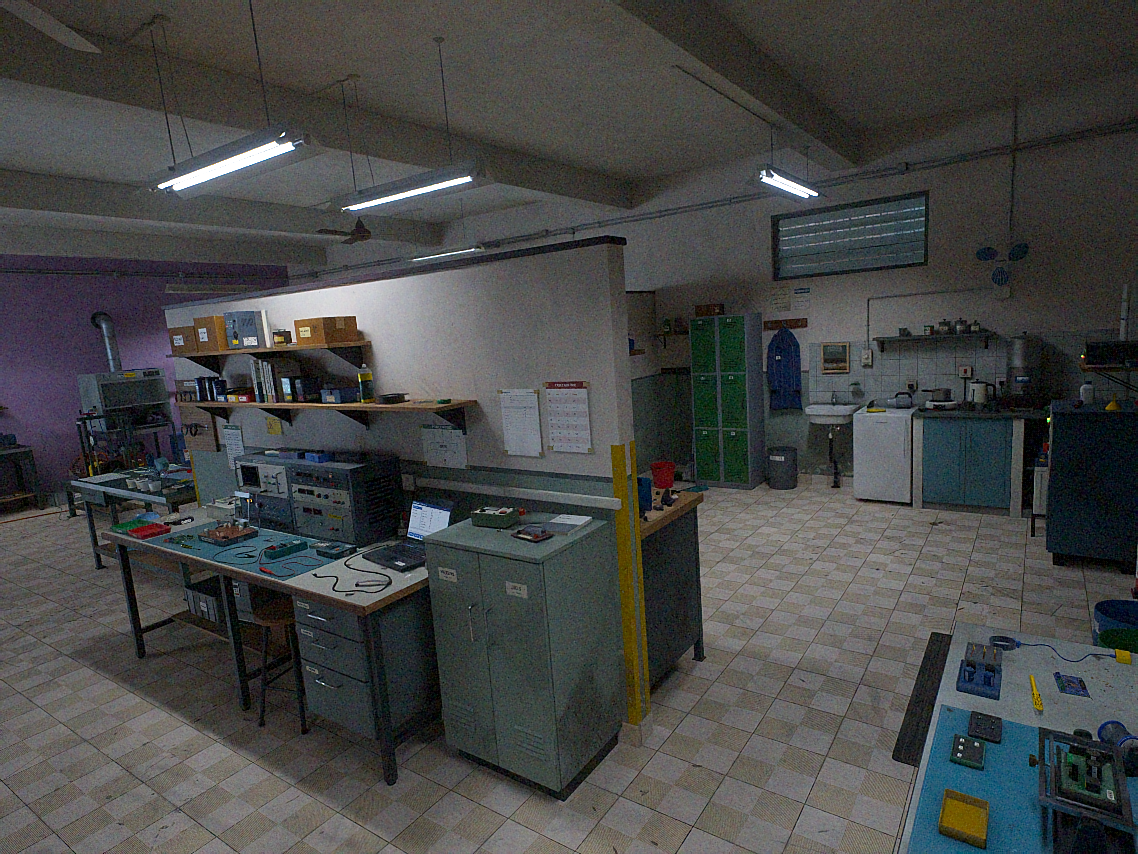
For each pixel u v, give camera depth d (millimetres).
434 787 2665
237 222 6898
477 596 2534
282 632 3580
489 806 2536
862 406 6409
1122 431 4066
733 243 6856
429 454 3251
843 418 6203
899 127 5845
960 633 1996
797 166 6375
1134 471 4068
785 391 6721
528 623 2402
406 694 2798
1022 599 3939
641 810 2458
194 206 6553
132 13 3073
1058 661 1816
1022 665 1806
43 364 8690
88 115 4309
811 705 3028
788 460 6605
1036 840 1233
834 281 6359
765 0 3355
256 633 3781
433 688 2924
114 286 9307
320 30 3333
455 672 2688
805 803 2439
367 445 3527
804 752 2715
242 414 4200
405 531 3292
